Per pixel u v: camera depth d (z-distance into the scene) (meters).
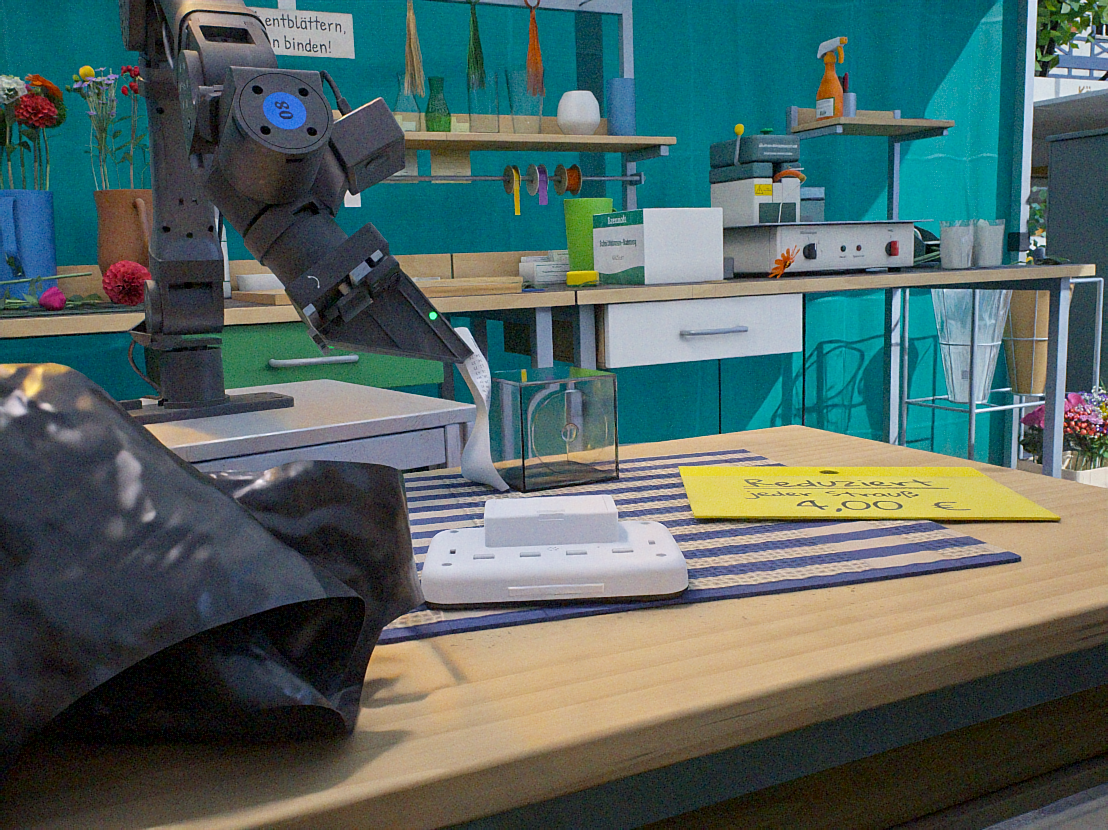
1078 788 0.548
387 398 1.095
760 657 0.404
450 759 0.330
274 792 0.313
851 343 3.511
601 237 2.321
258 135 0.603
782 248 2.335
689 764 0.402
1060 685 0.492
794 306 2.218
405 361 1.856
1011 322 3.283
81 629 0.299
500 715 0.361
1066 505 0.620
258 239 0.675
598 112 2.532
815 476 0.701
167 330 0.974
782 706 0.379
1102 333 3.656
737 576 0.499
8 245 1.972
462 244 2.846
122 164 2.438
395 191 2.762
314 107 0.626
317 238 0.675
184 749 0.344
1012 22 3.617
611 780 0.350
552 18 2.896
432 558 0.479
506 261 2.663
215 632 0.317
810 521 0.595
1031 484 0.677
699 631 0.434
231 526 0.331
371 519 0.379
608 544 0.492
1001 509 0.602
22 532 0.307
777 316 2.202
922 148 3.552
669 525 0.598
